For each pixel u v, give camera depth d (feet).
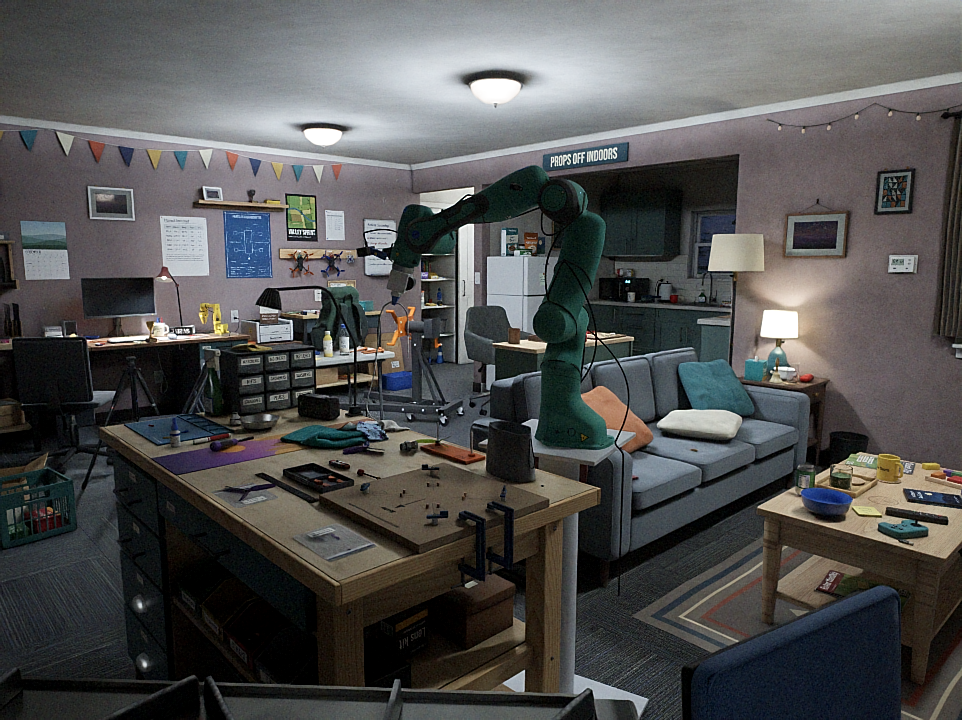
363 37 10.633
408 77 12.948
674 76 12.845
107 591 9.269
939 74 12.674
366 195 23.750
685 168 24.937
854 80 13.105
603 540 9.102
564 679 6.454
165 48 11.203
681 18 9.776
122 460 6.570
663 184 25.740
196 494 4.955
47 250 17.440
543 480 5.247
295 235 22.079
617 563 10.156
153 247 19.181
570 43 10.908
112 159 18.239
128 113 16.167
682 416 11.964
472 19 9.832
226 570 6.259
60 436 16.153
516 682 7.218
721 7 9.350
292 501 4.779
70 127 17.447
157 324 18.766
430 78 13.016
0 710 2.293
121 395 19.029
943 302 12.849
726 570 9.918
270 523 4.379
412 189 25.018
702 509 10.748
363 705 2.322
